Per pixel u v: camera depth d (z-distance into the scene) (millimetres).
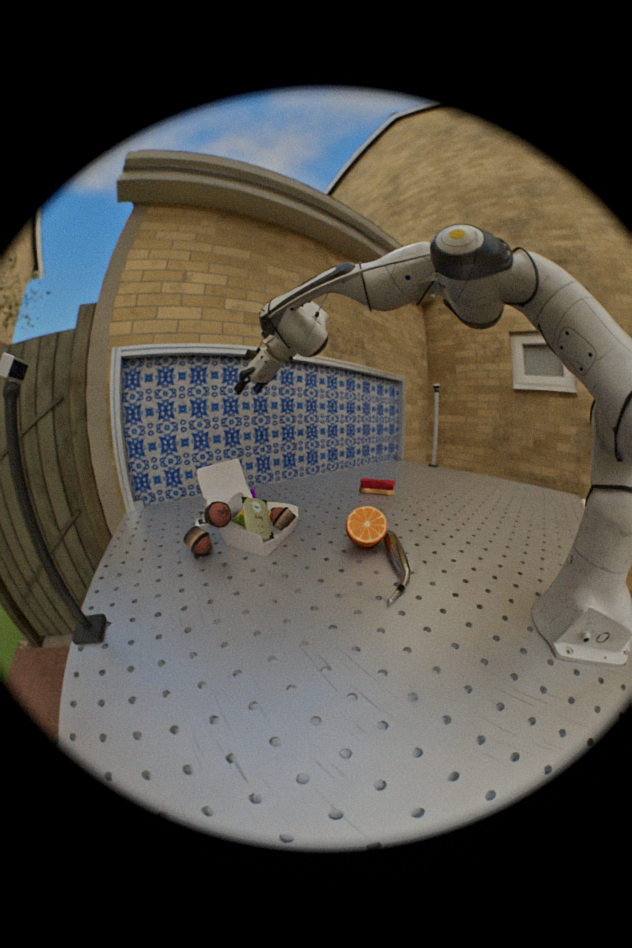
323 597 335
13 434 82
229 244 710
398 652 215
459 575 352
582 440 927
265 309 383
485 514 604
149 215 370
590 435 860
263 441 973
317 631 262
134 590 280
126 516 581
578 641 103
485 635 205
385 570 400
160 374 647
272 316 373
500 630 204
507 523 523
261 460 984
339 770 69
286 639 246
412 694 153
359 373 1243
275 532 564
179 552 443
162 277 590
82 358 482
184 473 782
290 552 473
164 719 89
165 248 528
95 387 560
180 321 724
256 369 567
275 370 621
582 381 134
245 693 155
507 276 152
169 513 645
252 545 448
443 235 149
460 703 120
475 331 1490
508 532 473
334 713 138
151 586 304
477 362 1570
